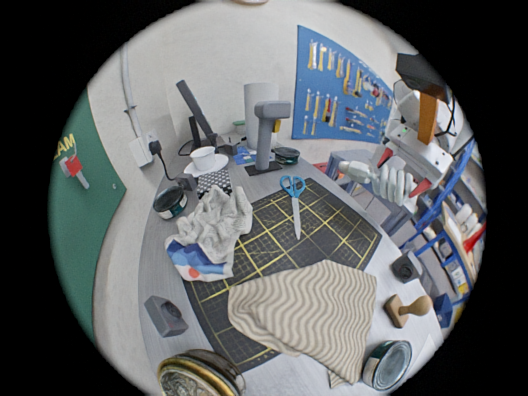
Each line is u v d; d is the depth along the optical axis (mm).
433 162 64
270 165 366
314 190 289
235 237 175
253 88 288
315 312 111
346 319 105
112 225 110
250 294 138
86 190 50
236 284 153
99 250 64
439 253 727
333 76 567
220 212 240
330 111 829
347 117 922
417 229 1249
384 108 920
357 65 463
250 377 63
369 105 852
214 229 194
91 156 52
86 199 51
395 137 116
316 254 183
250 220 211
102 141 75
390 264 155
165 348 68
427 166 78
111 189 107
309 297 128
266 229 216
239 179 322
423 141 74
